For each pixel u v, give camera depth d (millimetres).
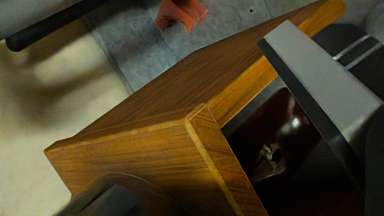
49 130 500
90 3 475
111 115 442
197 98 302
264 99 542
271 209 552
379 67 51
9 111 474
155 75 586
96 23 541
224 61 380
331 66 51
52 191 491
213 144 259
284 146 431
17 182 468
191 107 264
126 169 332
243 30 505
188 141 257
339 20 418
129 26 571
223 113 282
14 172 467
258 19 478
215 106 278
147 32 588
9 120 473
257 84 306
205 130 257
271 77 317
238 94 293
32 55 500
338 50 60
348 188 502
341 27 65
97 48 556
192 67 448
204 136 256
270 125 443
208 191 272
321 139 494
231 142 444
